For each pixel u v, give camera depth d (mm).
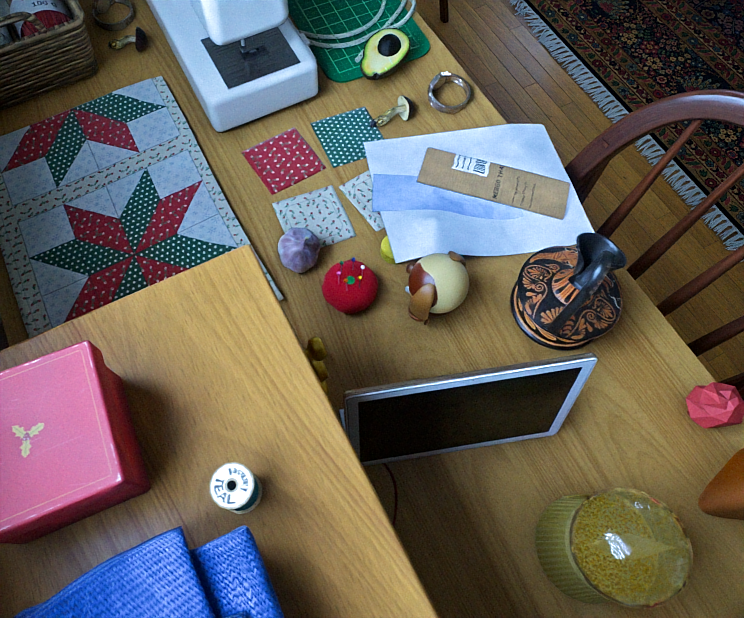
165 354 448
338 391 672
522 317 698
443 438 609
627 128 783
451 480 630
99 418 357
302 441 419
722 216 1664
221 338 453
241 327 457
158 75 884
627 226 1656
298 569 383
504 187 789
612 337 701
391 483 628
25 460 346
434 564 594
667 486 627
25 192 780
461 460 639
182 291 471
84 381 367
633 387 674
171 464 412
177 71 887
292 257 708
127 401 432
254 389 436
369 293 694
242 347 450
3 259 747
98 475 342
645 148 1766
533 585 586
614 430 653
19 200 774
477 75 1905
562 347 687
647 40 1967
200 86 779
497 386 538
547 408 592
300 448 417
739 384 788
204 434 421
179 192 780
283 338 453
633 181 1723
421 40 911
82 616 322
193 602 323
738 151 1765
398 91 870
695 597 582
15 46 770
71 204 772
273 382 438
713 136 1790
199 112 852
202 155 805
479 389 537
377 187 793
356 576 382
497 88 1881
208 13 670
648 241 1635
